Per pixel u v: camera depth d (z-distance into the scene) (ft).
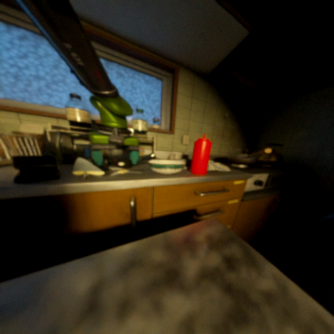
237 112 3.065
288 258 2.254
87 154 1.467
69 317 0.291
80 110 1.432
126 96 2.071
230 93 2.768
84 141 1.860
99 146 0.885
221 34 1.489
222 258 0.485
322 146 2.394
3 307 0.299
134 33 1.563
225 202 1.467
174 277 0.400
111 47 1.714
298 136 2.746
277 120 3.146
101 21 1.442
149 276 0.397
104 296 0.336
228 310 0.326
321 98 2.388
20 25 1.367
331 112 2.271
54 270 0.393
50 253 0.755
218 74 2.487
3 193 0.546
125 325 0.285
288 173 2.261
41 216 0.666
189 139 2.702
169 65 2.015
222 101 2.745
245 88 2.931
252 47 2.415
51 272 0.386
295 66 2.731
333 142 2.258
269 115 3.332
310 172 2.572
